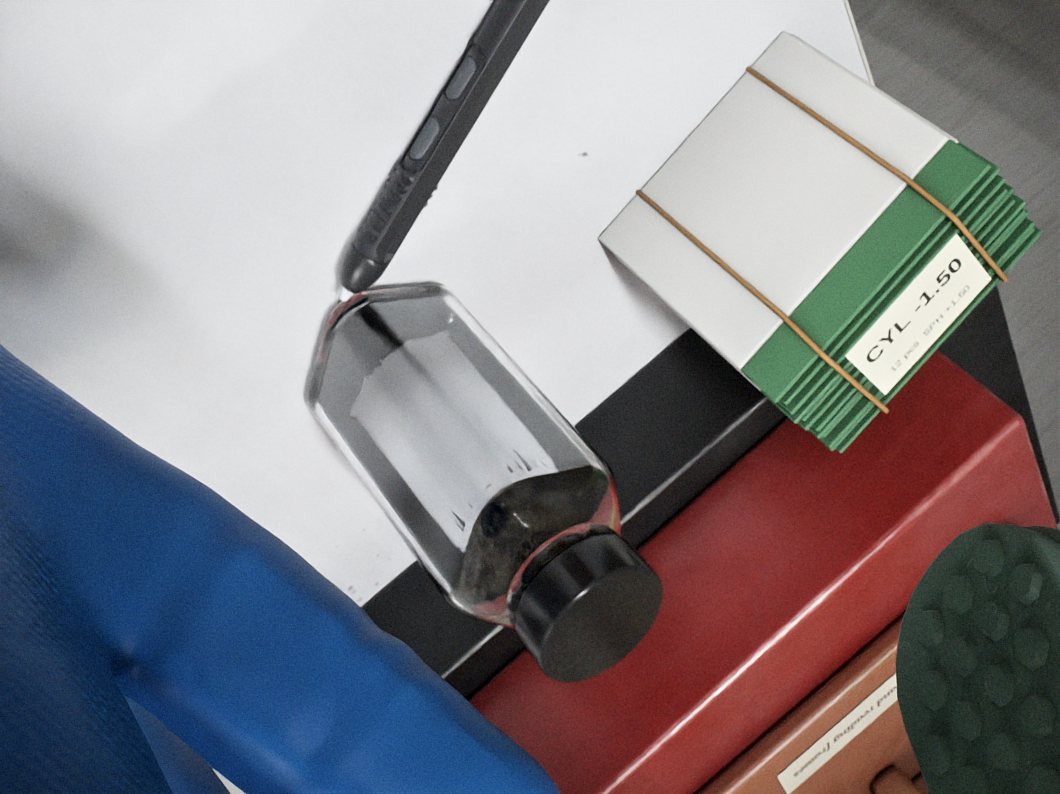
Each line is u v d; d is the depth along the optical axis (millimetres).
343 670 203
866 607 474
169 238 393
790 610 459
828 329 415
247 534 216
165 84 370
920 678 122
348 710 200
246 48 376
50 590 198
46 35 348
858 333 417
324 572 488
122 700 190
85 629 200
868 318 418
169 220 390
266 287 417
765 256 436
